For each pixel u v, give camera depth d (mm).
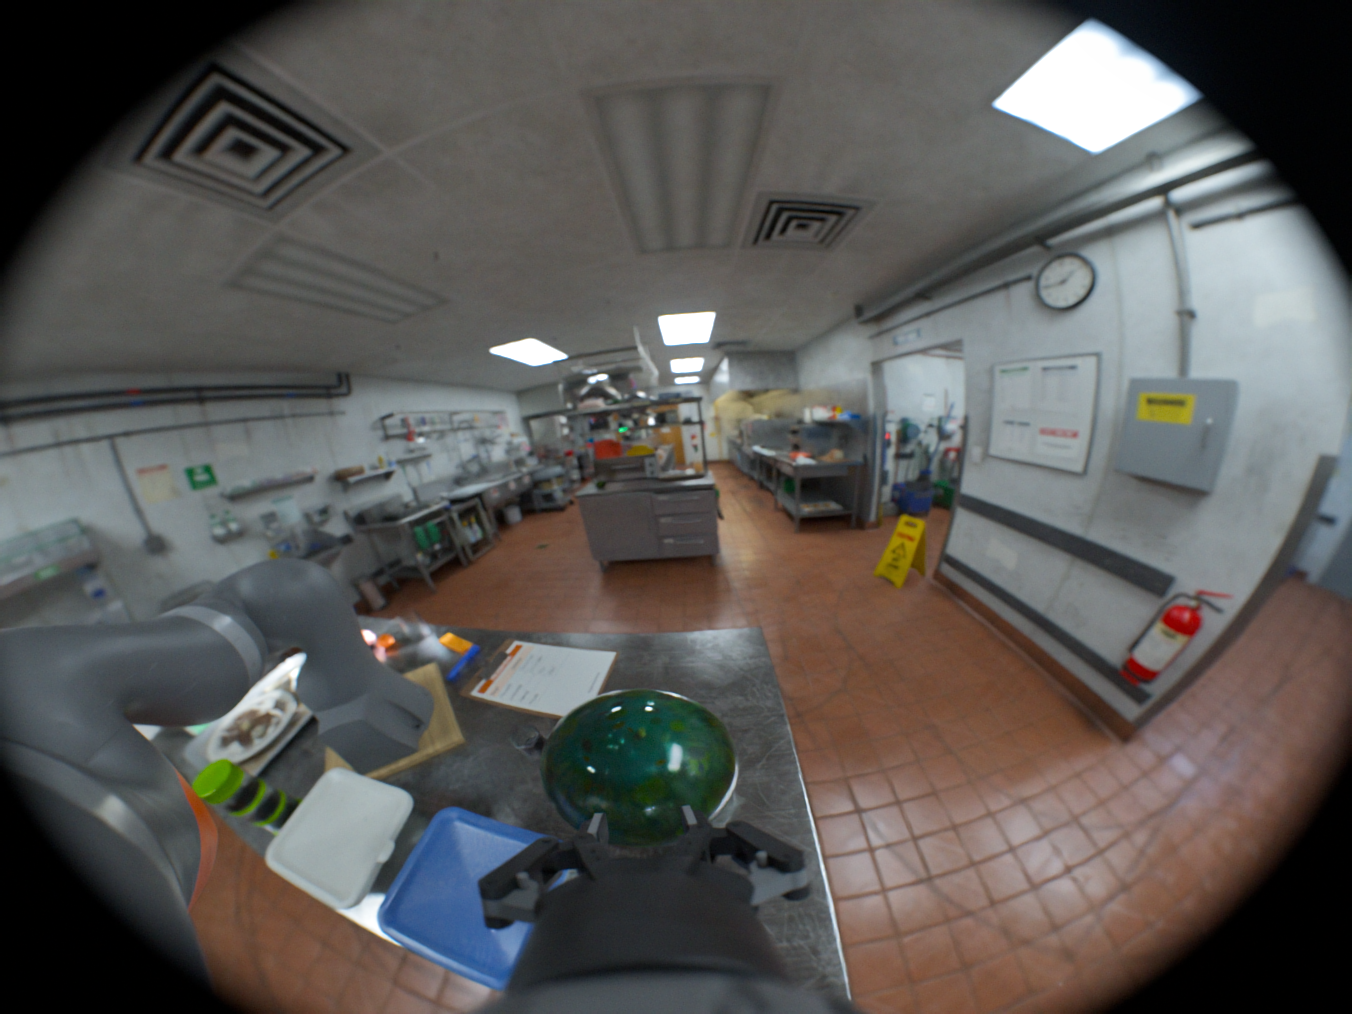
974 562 1588
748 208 910
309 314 946
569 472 6323
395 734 341
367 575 2211
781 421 4775
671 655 654
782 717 452
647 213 941
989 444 1355
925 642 1439
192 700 80
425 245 824
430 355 2355
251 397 1186
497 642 719
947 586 1845
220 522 1046
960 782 636
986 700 944
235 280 434
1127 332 430
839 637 1653
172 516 749
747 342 3753
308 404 1729
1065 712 697
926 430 3516
